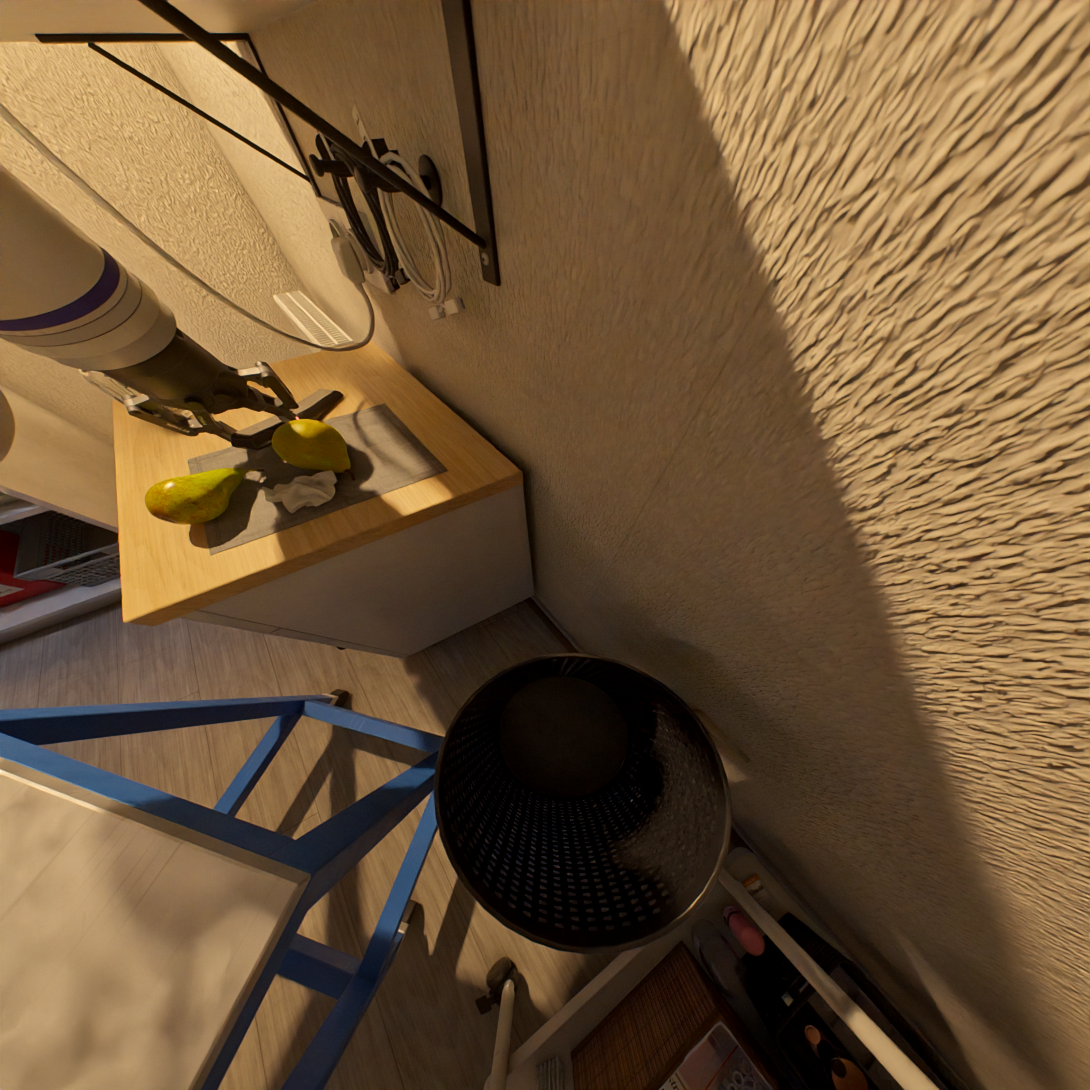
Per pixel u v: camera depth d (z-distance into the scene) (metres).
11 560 0.944
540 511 0.486
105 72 0.598
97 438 1.028
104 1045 0.177
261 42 0.298
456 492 0.375
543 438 0.333
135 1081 0.170
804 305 0.113
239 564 0.326
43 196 0.666
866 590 0.158
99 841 0.226
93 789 0.259
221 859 0.219
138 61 0.603
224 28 0.281
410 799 0.393
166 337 0.253
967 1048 0.435
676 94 0.107
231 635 1.040
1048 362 0.083
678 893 0.235
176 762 0.845
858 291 0.101
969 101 0.072
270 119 0.392
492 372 0.334
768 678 0.273
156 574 0.322
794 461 0.148
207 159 0.719
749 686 0.307
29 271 0.185
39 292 0.193
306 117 0.147
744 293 0.125
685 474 0.207
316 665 0.978
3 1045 0.178
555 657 0.319
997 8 0.064
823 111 0.087
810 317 0.114
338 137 0.155
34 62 0.565
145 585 0.315
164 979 0.190
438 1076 0.567
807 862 0.494
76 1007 0.185
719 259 0.125
